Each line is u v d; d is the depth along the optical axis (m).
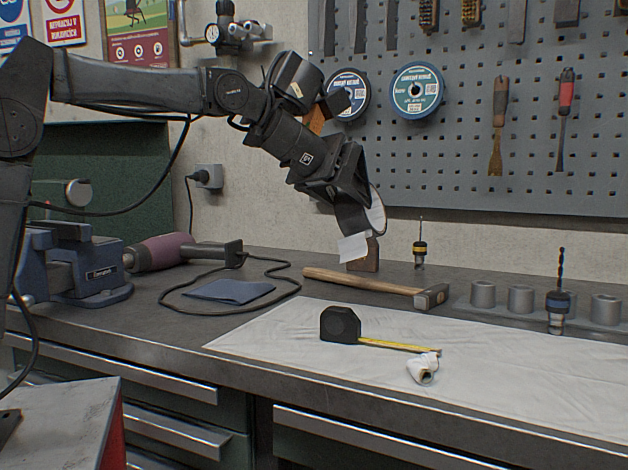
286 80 0.686
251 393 0.753
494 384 0.618
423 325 0.818
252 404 0.757
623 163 1.001
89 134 1.623
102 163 1.617
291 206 1.412
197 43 1.401
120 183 1.594
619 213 1.018
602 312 0.798
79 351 0.855
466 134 1.130
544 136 1.058
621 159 1.002
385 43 1.138
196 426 0.785
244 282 1.063
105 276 0.963
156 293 1.009
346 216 0.790
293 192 1.401
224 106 0.636
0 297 0.545
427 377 0.619
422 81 1.122
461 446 0.556
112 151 1.587
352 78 1.202
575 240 1.091
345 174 0.722
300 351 0.719
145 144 1.517
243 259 1.191
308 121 0.746
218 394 0.763
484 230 1.177
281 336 0.776
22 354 0.990
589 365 0.669
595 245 1.075
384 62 1.191
